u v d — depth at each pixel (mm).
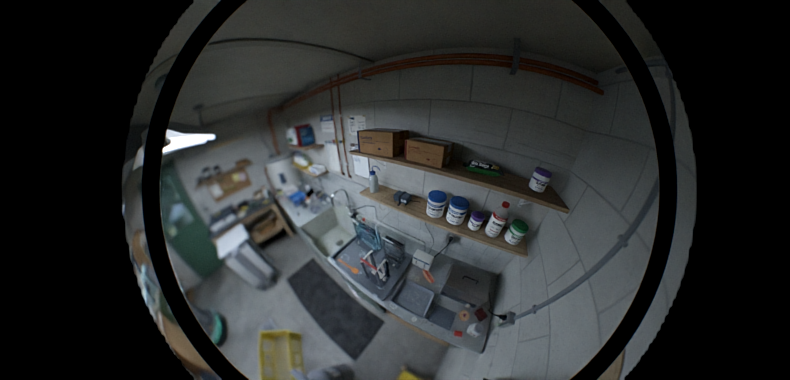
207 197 903
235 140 1144
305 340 803
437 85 580
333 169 1425
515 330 362
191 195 648
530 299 401
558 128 385
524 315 366
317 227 1436
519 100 432
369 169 1099
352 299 1350
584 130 314
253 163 1537
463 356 583
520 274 591
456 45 424
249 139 1373
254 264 976
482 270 930
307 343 782
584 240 254
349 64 655
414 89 644
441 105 621
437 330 583
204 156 780
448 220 751
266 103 1132
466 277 686
